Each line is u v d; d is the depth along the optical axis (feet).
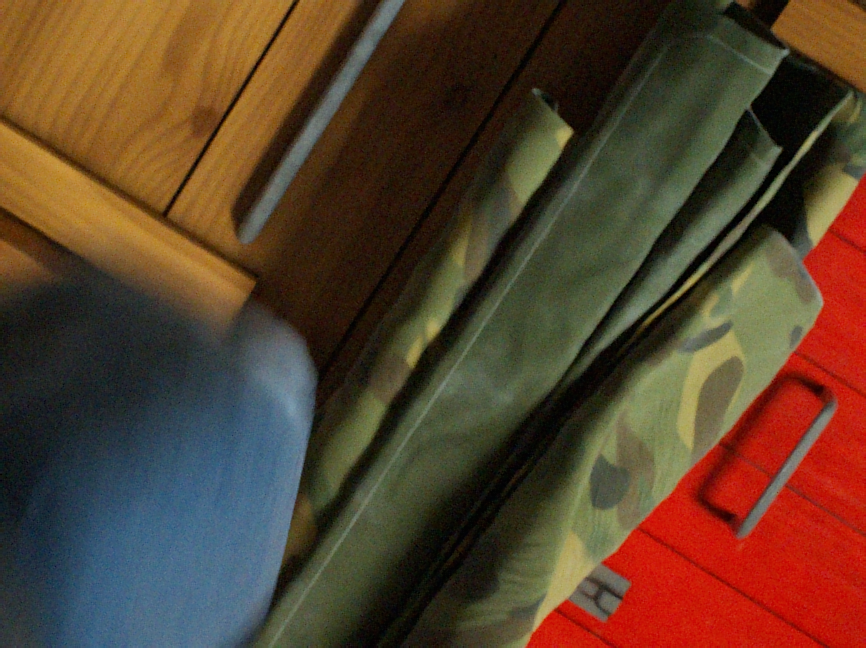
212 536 0.265
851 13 5.918
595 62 6.041
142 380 0.263
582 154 5.586
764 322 5.767
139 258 6.131
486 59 6.048
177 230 6.118
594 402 5.603
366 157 6.115
